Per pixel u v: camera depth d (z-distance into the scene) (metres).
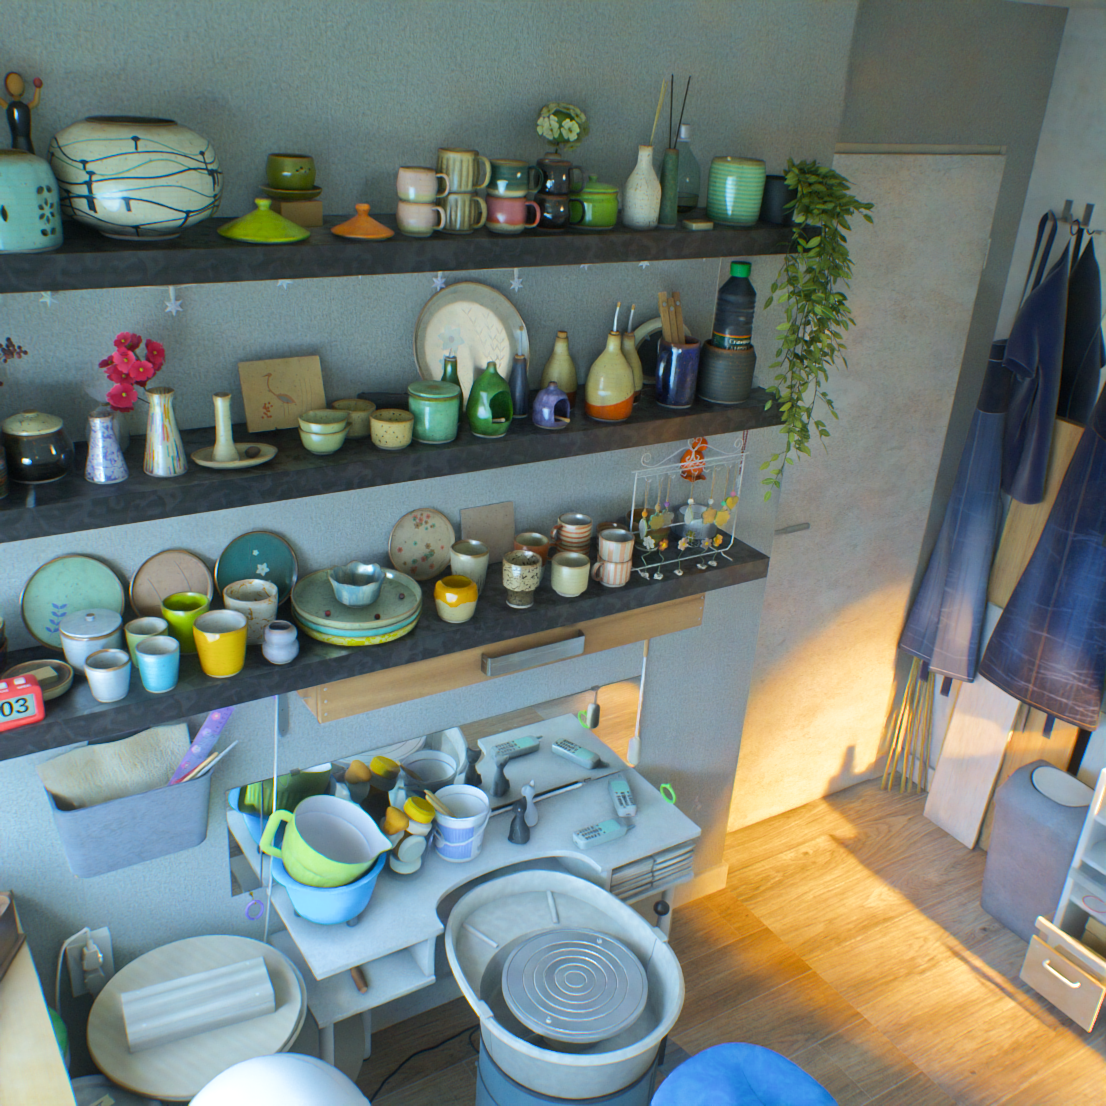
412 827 2.524
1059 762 3.435
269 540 2.197
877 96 2.846
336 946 2.371
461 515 2.413
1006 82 3.070
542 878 2.662
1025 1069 2.915
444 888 2.551
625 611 2.449
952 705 3.840
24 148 1.681
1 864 2.166
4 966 2.011
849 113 2.819
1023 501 3.367
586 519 2.471
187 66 1.808
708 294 2.554
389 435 1.988
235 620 2.017
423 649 2.177
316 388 2.058
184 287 1.937
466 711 2.645
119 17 1.732
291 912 2.450
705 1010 3.015
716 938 3.258
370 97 1.981
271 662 2.043
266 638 2.018
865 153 2.878
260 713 2.346
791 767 3.716
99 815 2.087
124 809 2.111
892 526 3.511
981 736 3.625
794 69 2.442
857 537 3.440
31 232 1.551
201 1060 2.102
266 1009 2.200
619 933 2.573
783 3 2.363
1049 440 3.260
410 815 2.519
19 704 1.806
